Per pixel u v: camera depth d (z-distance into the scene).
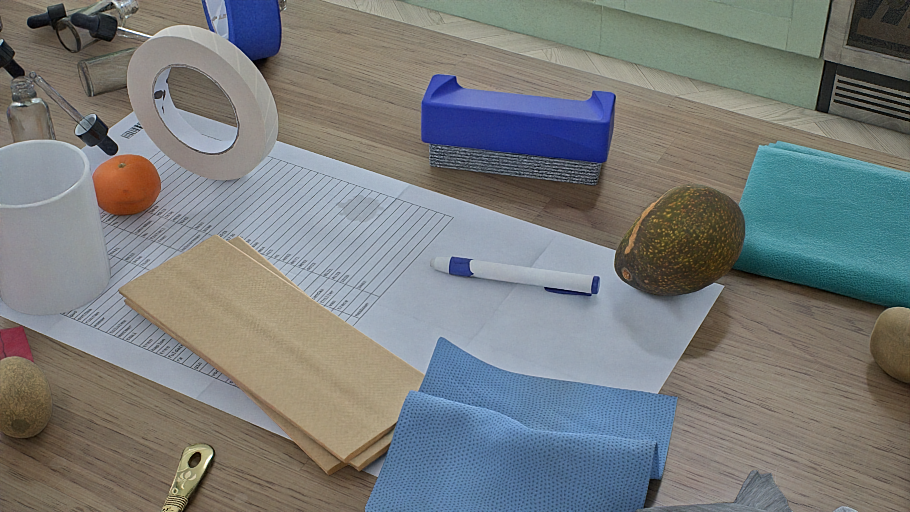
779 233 0.996
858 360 0.905
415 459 0.827
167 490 0.818
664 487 0.817
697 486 0.818
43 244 0.907
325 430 0.832
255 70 1.006
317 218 1.033
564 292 0.958
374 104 1.163
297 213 1.039
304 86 1.187
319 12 1.294
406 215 1.036
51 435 0.855
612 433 0.851
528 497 0.800
